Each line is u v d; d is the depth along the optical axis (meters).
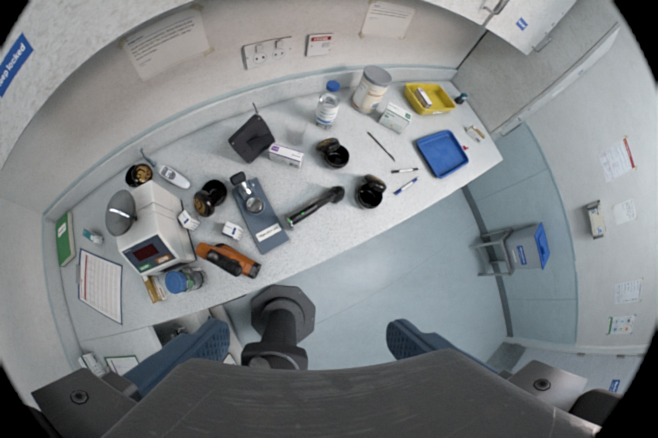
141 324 0.409
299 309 1.194
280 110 0.679
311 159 0.640
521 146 1.020
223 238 0.536
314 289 1.374
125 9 0.073
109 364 0.308
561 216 0.796
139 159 0.547
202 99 0.529
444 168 0.717
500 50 0.544
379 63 0.702
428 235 1.613
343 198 0.620
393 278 1.471
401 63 0.735
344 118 0.707
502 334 1.436
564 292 0.757
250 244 0.544
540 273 1.039
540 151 0.867
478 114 0.884
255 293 1.306
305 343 1.252
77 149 0.317
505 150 1.181
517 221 1.246
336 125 0.692
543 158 0.859
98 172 0.440
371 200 0.628
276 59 0.511
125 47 0.218
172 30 0.268
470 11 0.228
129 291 0.430
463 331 1.408
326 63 0.620
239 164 0.602
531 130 0.881
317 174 0.629
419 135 0.744
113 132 0.395
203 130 0.617
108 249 0.447
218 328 0.080
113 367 0.310
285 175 0.613
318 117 0.628
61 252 0.347
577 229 0.653
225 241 0.535
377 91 0.604
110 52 0.198
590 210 0.502
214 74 0.467
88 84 0.210
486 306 1.506
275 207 0.583
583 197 0.574
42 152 0.186
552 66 0.328
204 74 0.448
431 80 0.894
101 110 0.303
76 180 0.392
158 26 0.234
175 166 0.568
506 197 1.312
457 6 0.219
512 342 1.270
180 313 0.453
